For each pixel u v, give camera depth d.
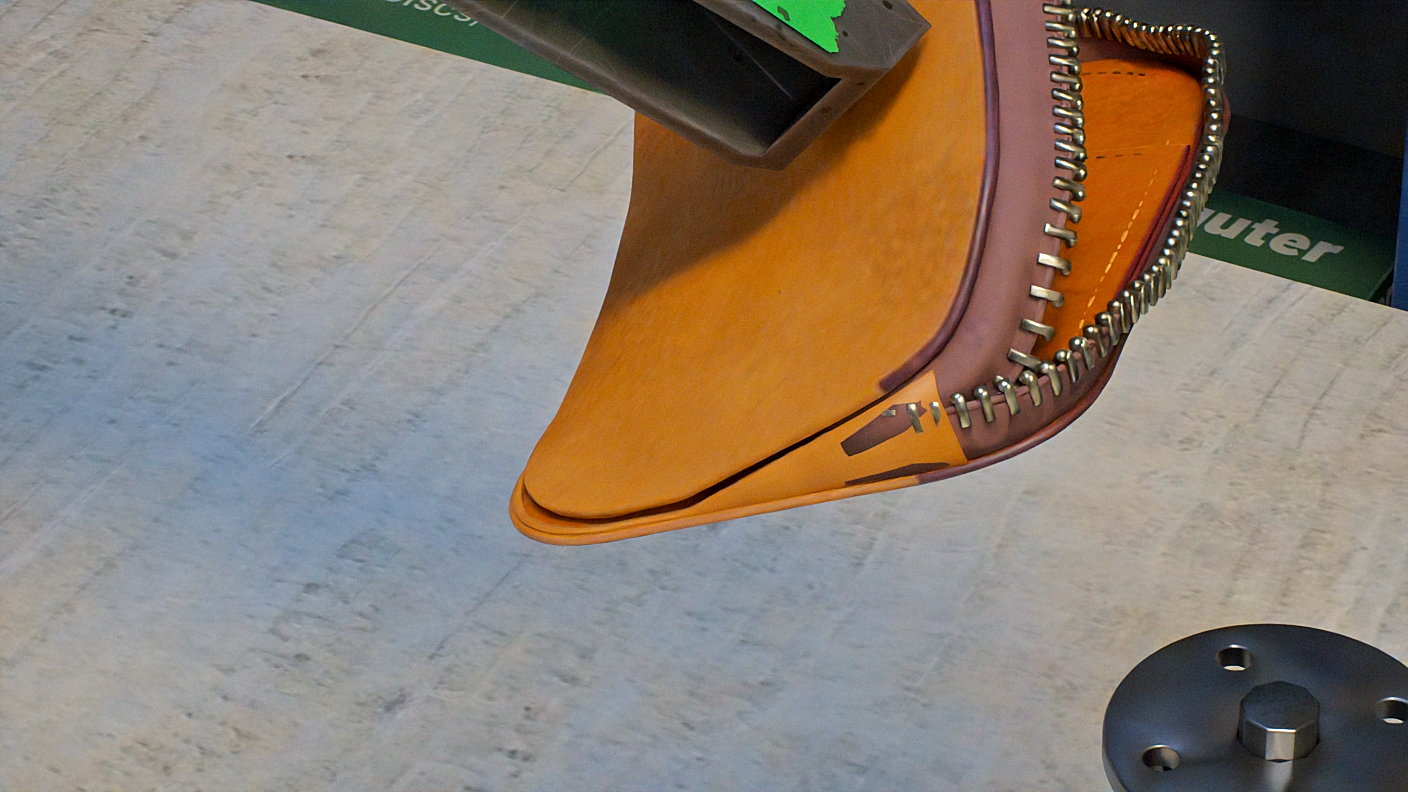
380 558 0.858
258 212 0.964
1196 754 0.649
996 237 0.466
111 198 0.970
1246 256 1.813
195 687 0.826
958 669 0.825
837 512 0.867
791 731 0.811
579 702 0.820
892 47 0.483
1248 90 2.128
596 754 0.807
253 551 0.861
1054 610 0.839
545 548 0.860
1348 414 0.891
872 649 0.831
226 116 0.998
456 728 0.814
